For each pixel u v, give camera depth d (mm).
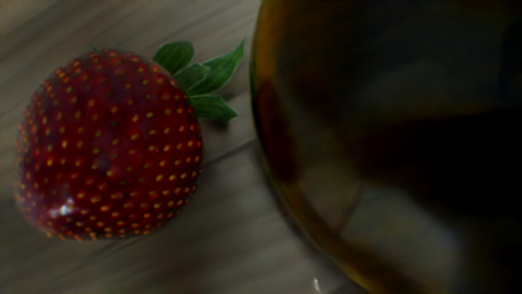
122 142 103
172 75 119
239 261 133
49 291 148
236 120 145
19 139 109
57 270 149
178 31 160
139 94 106
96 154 102
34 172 101
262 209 135
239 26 153
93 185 102
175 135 109
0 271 156
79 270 147
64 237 106
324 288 125
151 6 166
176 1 163
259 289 130
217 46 154
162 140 107
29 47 179
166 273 138
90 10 174
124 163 103
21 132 109
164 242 141
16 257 155
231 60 130
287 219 132
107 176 103
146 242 143
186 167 113
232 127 145
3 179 166
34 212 101
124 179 104
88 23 173
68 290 146
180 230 141
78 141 101
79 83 105
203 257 137
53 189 100
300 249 129
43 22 180
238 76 149
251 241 134
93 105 103
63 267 149
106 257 145
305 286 126
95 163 102
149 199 109
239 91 147
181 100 113
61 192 100
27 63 177
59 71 112
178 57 131
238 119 145
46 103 106
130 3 169
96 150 101
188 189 117
